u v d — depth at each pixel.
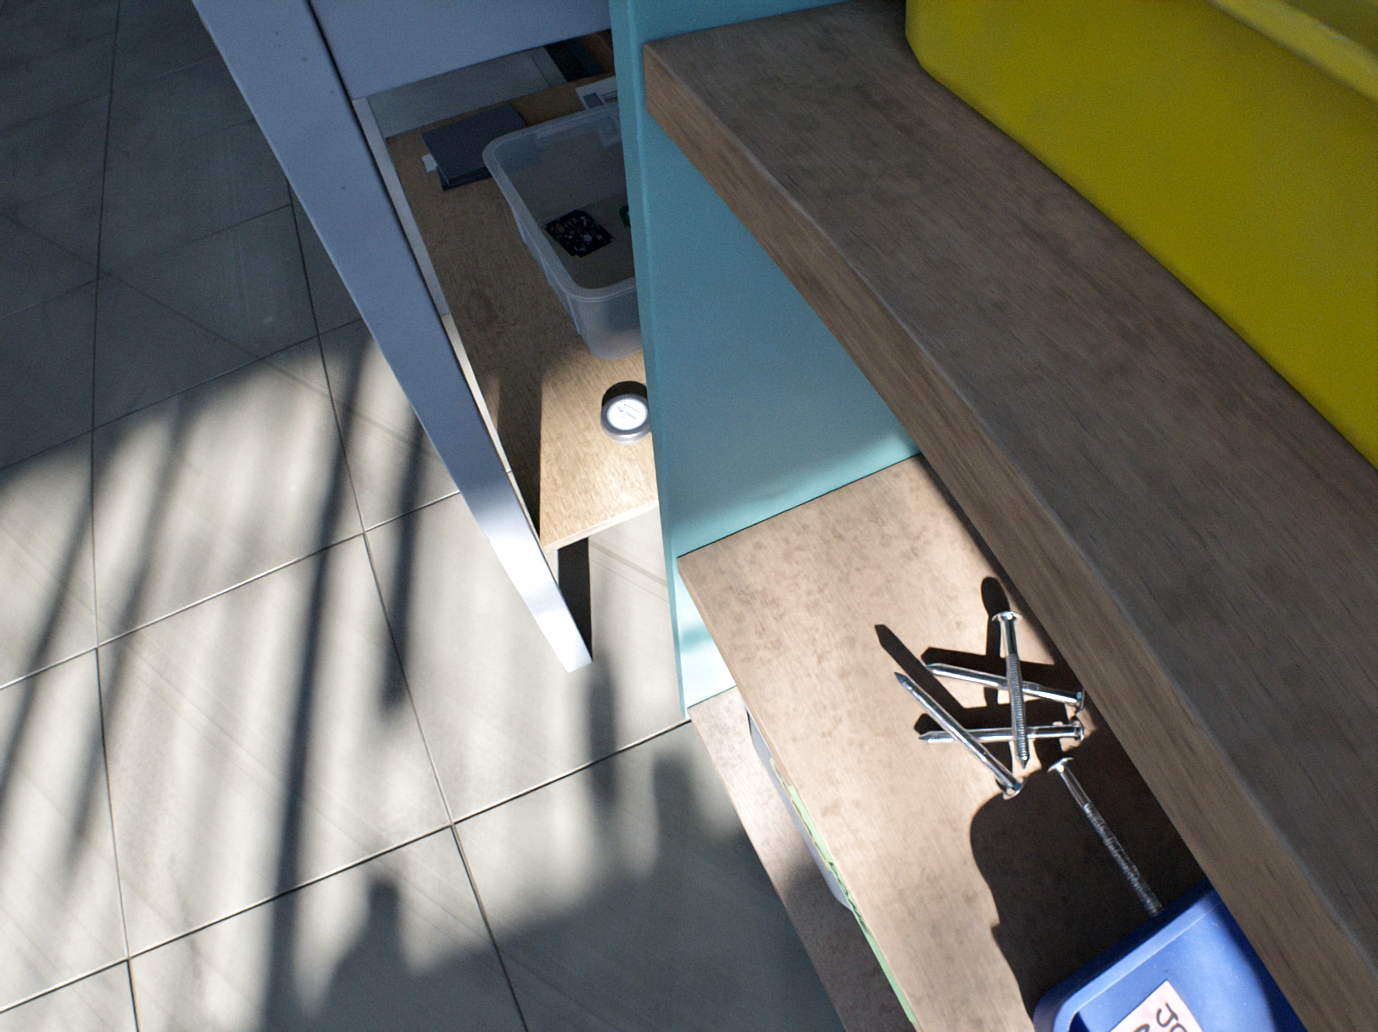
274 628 0.832
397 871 0.703
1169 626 0.081
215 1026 0.626
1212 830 0.079
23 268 1.182
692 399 0.278
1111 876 0.312
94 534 0.900
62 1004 0.630
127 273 1.157
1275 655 0.079
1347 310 0.082
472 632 0.829
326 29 0.199
